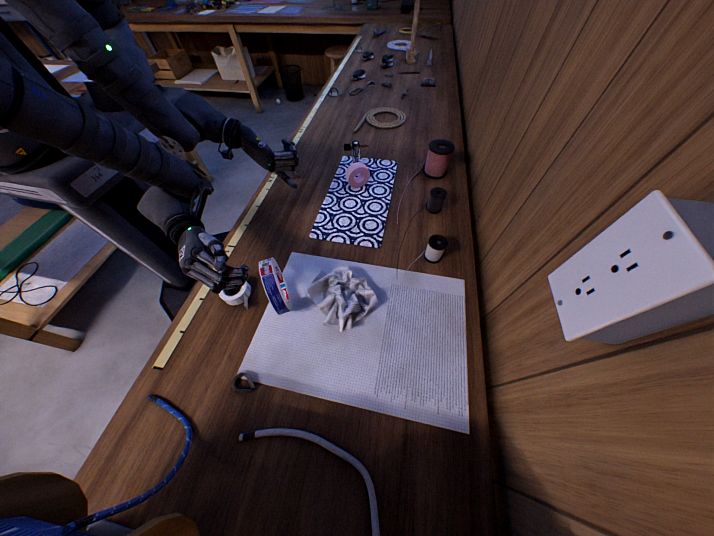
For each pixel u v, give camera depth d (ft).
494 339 1.498
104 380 3.894
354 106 3.353
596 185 0.886
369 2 6.487
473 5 3.660
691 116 0.611
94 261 4.352
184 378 1.444
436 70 4.014
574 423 0.830
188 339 1.576
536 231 1.223
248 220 2.163
